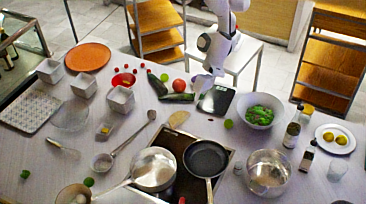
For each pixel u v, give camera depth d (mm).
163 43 3514
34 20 2207
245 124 1904
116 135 1876
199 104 1989
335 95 2985
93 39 4024
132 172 1705
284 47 3828
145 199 1616
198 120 1932
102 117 1967
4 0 4670
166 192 1634
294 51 3776
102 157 1743
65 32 4133
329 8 2536
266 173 1686
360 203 1574
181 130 1884
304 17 3784
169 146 1814
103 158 1746
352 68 2854
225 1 1667
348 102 3162
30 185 1683
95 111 1999
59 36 4082
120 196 1630
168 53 3710
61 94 2101
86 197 1610
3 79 2290
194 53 2283
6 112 1998
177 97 2008
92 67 2247
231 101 2000
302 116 1931
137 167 1726
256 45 2322
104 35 4071
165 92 2054
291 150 1779
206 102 1998
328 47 3046
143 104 2026
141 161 1749
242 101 1920
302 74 3148
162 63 3636
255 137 1842
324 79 3096
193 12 4096
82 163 1761
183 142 1829
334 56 2962
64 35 4093
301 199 1595
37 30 2262
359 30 2548
